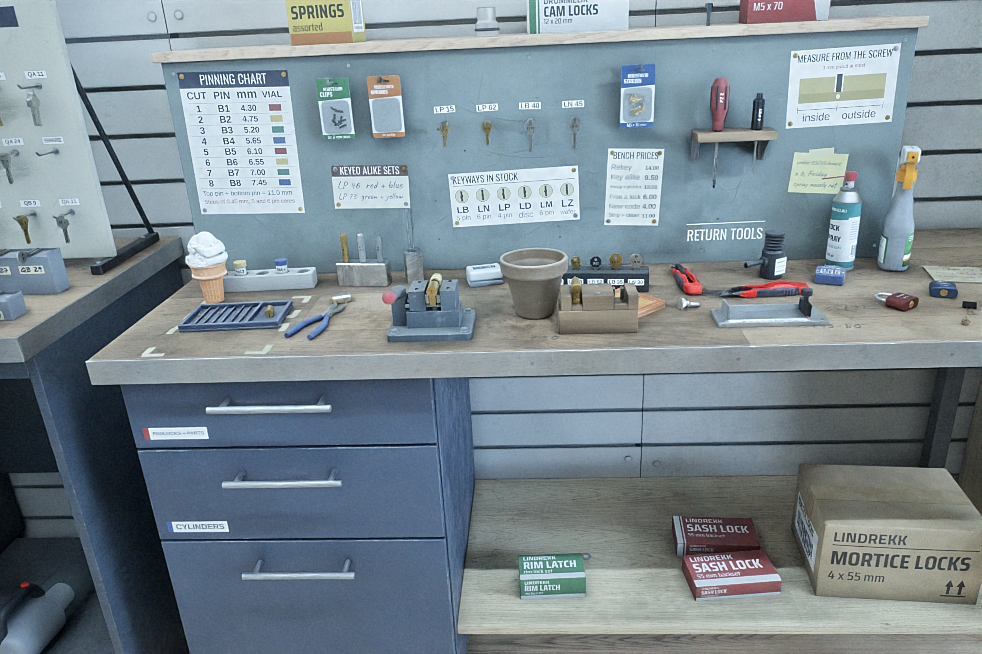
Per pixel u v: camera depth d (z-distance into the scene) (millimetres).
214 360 1179
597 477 1935
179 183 1693
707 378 1815
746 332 1174
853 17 1489
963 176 1608
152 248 1645
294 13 1392
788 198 1452
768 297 1310
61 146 1435
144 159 1675
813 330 1169
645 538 1671
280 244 1534
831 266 1413
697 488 1837
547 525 1729
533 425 1886
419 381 1213
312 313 1339
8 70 1386
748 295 1307
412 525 1321
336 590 1385
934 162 1600
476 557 1638
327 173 1474
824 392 1815
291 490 1305
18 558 1944
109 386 1457
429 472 1278
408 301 1227
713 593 1482
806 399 1824
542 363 1155
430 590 1375
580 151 1436
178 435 1272
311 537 1341
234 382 1229
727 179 1444
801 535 1580
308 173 1476
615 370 1154
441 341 1195
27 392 1859
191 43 1577
